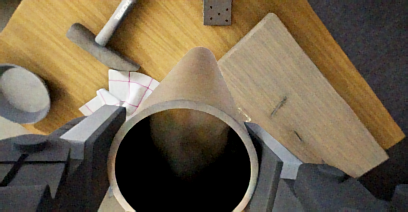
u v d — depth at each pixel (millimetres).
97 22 478
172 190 85
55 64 513
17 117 530
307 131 537
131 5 445
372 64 1307
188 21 477
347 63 512
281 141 547
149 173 85
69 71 520
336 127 532
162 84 89
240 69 478
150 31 485
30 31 486
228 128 112
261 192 62
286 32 449
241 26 481
